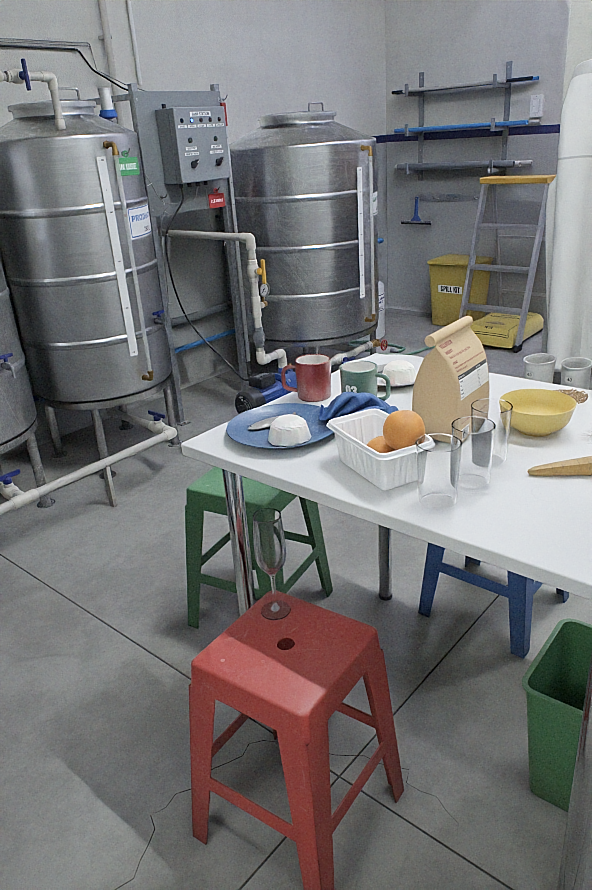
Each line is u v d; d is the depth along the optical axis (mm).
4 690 1807
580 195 2401
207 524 2522
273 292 3474
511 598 1764
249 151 3236
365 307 3609
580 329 2610
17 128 2438
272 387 3204
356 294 3532
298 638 1253
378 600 2053
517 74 4184
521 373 3799
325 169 3216
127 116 3293
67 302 2609
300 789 1144
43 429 3322
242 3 3666
